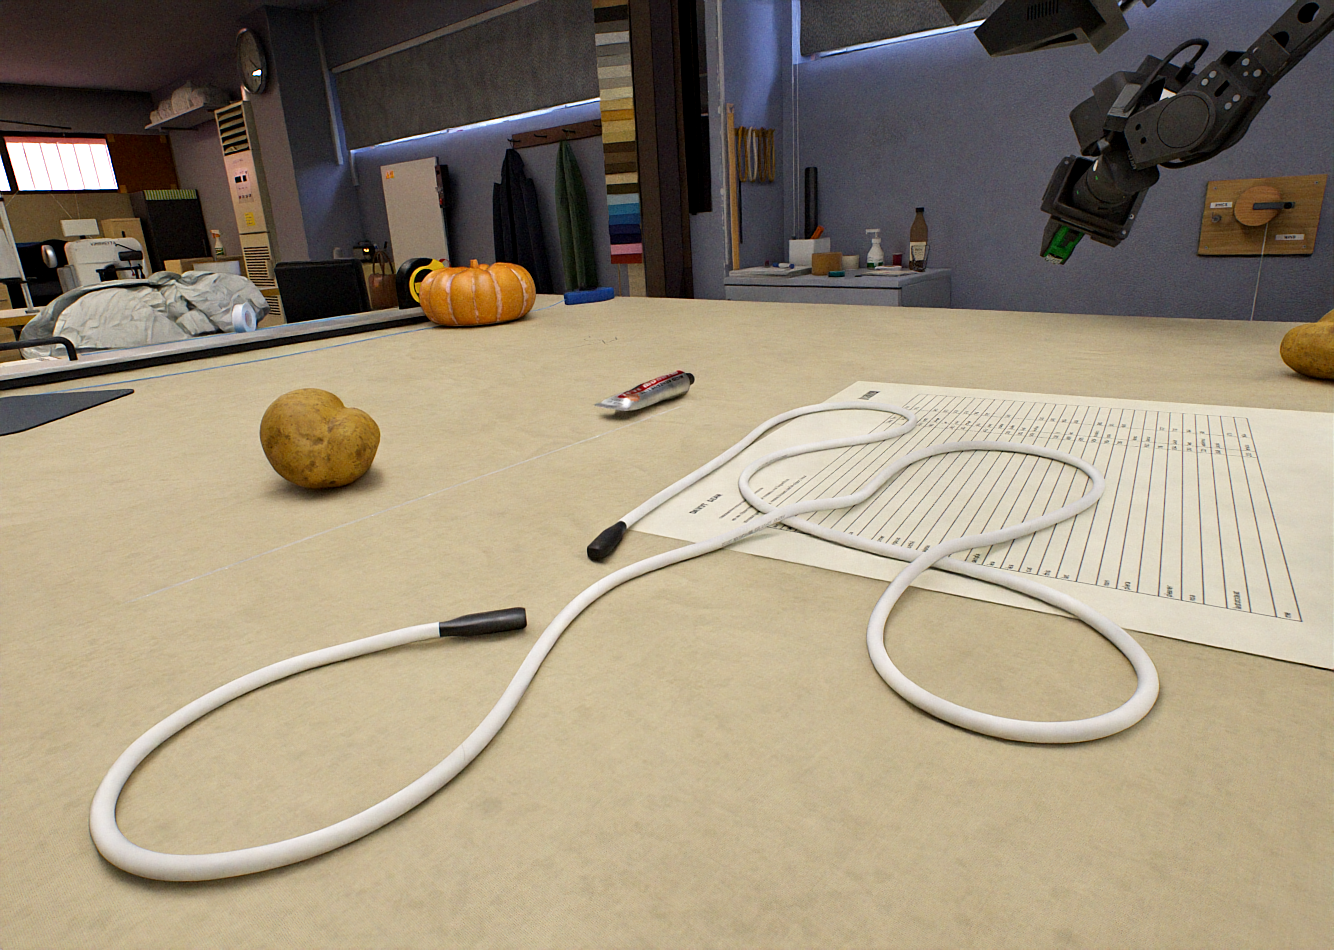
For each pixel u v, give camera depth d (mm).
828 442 542
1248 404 596
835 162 2883
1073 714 255
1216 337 864
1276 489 427
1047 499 433
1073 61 2299
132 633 345
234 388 909
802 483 482
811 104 2886
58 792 245
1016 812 215
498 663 305
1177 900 185
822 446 540
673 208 2847
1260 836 202
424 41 4187
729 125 2708
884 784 229
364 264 5003
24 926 197
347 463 506
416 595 365
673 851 210
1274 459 473
